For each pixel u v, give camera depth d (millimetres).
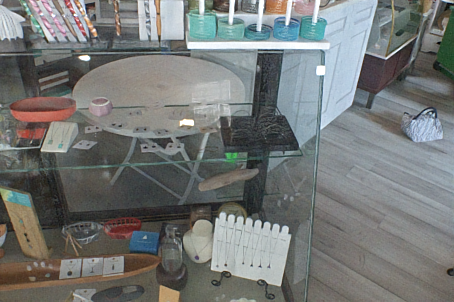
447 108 3697
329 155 2872
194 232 1469
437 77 4359
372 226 2276
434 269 2028
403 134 3212
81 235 1581
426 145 3091
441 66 4452
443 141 3164
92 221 1601
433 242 2195
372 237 2201
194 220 1569
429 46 4926
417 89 4023
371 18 3128
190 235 1481
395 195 2533
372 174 2711
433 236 2236
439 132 3175
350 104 3569
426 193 2572
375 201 2469
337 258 2055
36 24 859
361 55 3282
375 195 2519
